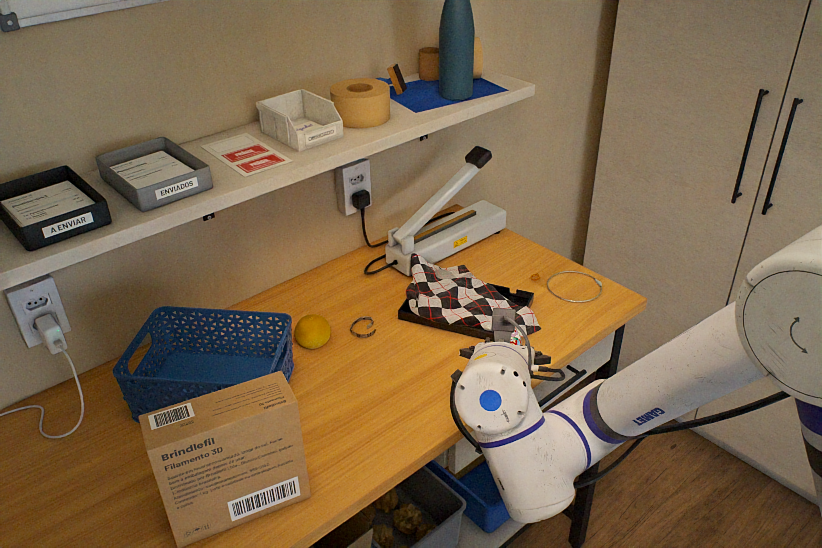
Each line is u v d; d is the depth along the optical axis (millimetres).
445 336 1466
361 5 1478
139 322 1431
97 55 1170
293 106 1397
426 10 1599
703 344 805
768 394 2073
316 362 1404
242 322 1515
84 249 1038
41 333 1227
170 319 1385
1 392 1295
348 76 1529
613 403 957
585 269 1666
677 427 950
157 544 1064
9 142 1135
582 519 1962
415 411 1288
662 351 880
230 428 987
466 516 1969
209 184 1168
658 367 875
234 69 1345
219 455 1003
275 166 1241
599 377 1698
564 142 2174
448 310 1491
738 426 2197
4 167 1145
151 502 1128
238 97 1374
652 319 2296
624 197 2198
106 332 1390
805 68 1664
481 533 1922
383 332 1480
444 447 1242
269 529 1084
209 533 1070
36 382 1334
